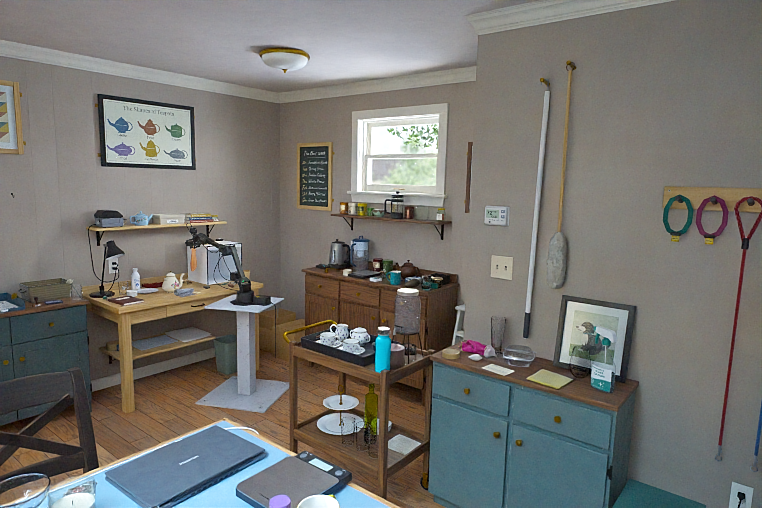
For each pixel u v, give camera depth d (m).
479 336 2.711
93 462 1.647
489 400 2.315
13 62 3.293
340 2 2.381
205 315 4.601
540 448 2.182
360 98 4.349
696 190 2.015
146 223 3.947
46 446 1.583
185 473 1.207
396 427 2.843
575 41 2.263
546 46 2.344
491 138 2.559
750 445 2.000
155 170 4.099
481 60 2.552
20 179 3.392
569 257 2.372
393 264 4.300
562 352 2.378
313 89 4.620
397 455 2.576
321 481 1.175
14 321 3.118
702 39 1.970
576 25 2.254
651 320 2.179
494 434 2.285
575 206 2.332
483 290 2.670
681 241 2.080
